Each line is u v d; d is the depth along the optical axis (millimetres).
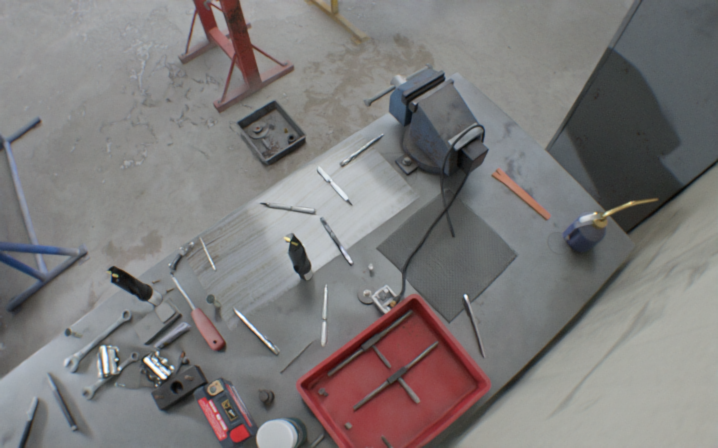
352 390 824
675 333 400
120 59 2416
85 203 1986
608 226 966
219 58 2370
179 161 2074
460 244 952
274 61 2187
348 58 2341
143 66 2375
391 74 2286
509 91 2239
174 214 1951
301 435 708
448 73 2290
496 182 1018
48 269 1838
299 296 909
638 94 1039
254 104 2212
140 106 2238
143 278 927
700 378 285
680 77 893
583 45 2421
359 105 2196
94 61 2427
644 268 775
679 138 995
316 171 1033
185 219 1940
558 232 962
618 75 1062
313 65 2322
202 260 943
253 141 2107
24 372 827
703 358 306
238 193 1991
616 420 349
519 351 852
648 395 338
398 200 998
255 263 939
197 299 907
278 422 634
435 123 910
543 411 551
